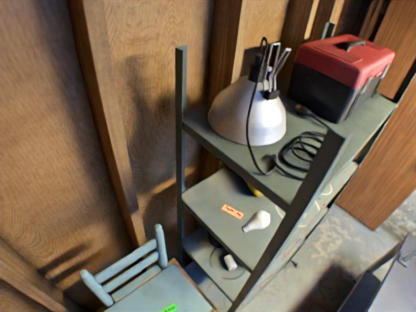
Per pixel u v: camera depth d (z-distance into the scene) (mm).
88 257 936
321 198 911
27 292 645
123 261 652
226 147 576
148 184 939
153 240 701
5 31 382
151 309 740
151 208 1046
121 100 650
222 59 736
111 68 467
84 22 390
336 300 1701
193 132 624
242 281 1007
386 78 1570
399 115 1602
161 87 718
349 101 623
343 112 652
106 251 999
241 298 845
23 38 409
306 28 866
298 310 1651
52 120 545
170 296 776
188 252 1097
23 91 463
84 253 904
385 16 1401
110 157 645
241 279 1013
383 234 2150
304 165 547
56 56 472
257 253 737
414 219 1943
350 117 723
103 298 677
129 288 784
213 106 627
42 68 465
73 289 989
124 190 700
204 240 1145
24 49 421
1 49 393
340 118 668
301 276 1849
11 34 391
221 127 599
